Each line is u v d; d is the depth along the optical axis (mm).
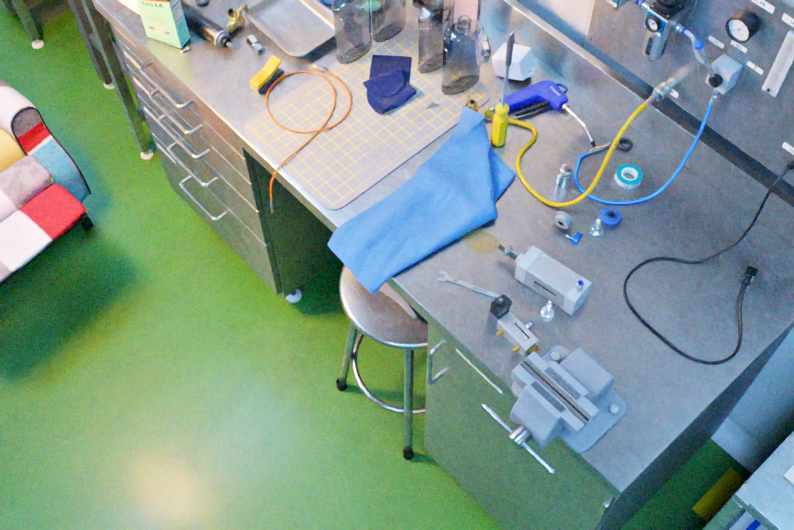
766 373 2262
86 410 2605
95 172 3028
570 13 2022
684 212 1854
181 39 2083
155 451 2541
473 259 1805
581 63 1966
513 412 1570
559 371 1545
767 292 1759
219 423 2580
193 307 2768
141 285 2809
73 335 2726
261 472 2507
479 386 1837
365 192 1890
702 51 1590
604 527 1928
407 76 2041
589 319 1735
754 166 1876
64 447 2550
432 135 1959
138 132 2941
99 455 2537
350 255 1825
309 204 1894
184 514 2451
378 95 2009
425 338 2056
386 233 1831
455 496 2466
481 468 2145
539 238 1828
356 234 1832
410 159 1931
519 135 1959
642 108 1725
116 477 2505
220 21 2141
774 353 2191
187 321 2744
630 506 2049
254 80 2013
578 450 1594
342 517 2441
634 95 1899
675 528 2415
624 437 1617
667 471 2139
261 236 2386
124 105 2830
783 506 1551
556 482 1830
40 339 2721
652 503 2449
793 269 1784
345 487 2482
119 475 2508
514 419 1585
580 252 1810
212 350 2695
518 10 2021
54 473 2513
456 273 1790
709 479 2479
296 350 2691
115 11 2163
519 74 2000
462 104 2001
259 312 2756
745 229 1832
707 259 1787
